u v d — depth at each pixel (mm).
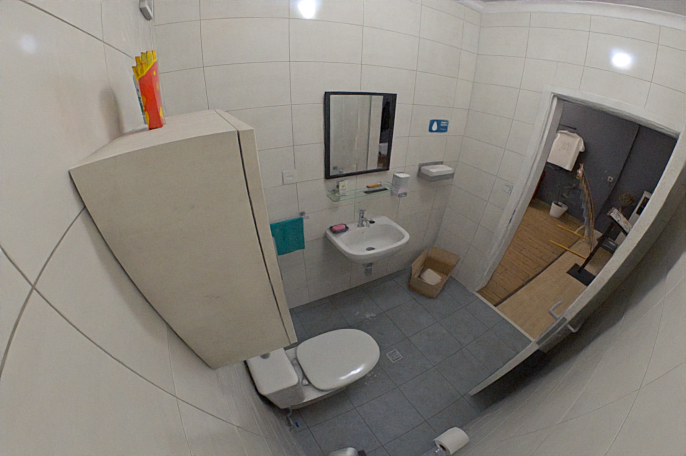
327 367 1280
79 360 123
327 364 1296
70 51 145
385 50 1174
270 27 867
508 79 1336
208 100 971
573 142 3145
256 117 1134
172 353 322
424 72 1369
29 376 69
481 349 1796
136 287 294
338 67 1143
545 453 284
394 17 1048
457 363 1705
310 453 1152
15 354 66
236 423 425
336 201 1546
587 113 2827
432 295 2272
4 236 83
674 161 355
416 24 1121
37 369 78
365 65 1194
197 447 218
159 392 221
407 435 1255
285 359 997
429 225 2398
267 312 451
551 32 909
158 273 298
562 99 1131
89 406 106
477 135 1766
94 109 236
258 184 302
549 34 927
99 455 82
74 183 187
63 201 163
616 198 2900
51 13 84
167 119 480
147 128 367
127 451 110
